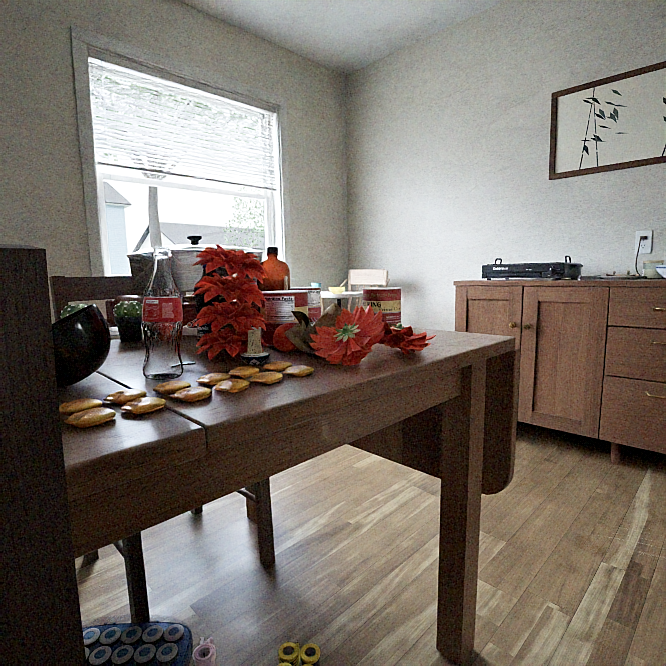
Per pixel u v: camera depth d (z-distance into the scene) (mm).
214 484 459
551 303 1956
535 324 2011
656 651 938
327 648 980
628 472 1801
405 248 3045
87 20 2003
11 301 153
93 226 2100
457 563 900
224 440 390
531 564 1249
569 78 2176
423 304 2991
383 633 1019
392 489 1718
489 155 2530
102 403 452
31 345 160
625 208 2072
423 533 1419
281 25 2568
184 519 1528
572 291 1878
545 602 1100
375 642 994
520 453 2028
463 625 912
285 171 2915
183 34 2342
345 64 3077
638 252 1973
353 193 3337
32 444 167
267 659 953
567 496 1625
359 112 3199
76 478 303
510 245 2505
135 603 976
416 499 1637
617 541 1340
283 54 2833
